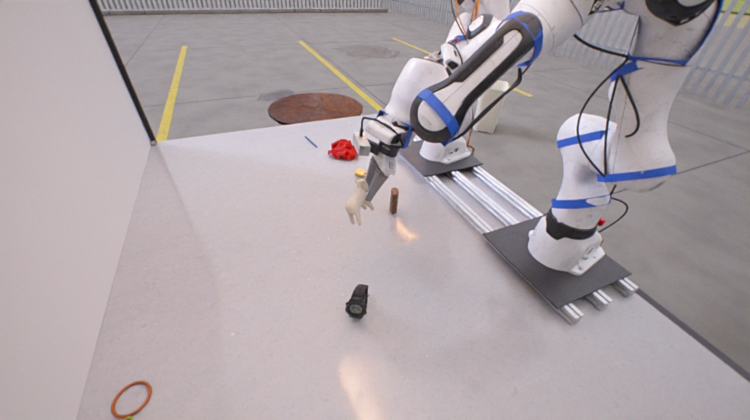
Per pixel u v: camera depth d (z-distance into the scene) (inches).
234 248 36.39
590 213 29.57
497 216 42.46
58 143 28.15
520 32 19.28
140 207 41.63
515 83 23.66
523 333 29.22
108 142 38.52
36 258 22.24
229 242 37.13
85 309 26.37
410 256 36.52
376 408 23.74
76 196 29.04
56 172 26.89
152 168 49.45
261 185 46.86
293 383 24.92
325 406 23.71
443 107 20.98
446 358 27.05
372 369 26.06
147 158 51.74
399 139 25.47
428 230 40.29
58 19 33.12
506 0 39.31
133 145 46.77
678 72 21.58
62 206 26.62
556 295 31.08
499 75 20.15
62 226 25.99
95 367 25.17
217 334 27.93
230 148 55.71
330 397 24.22
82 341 24.99
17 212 21.49
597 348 28.28
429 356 27.14
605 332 29.60
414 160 51.89
